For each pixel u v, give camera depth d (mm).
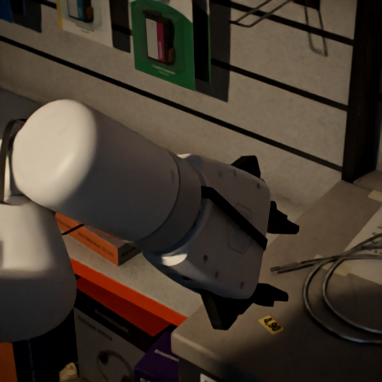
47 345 1746
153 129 1549
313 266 1171
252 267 857
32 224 716
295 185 1426
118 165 709
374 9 1180
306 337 1079
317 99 1332
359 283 1147
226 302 882
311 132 1364
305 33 1295
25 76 1676
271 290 902
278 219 912
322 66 1303
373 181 1303
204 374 1104
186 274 809
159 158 751
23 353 1597
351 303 1120
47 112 713
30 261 695
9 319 692
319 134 1357
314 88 1327
